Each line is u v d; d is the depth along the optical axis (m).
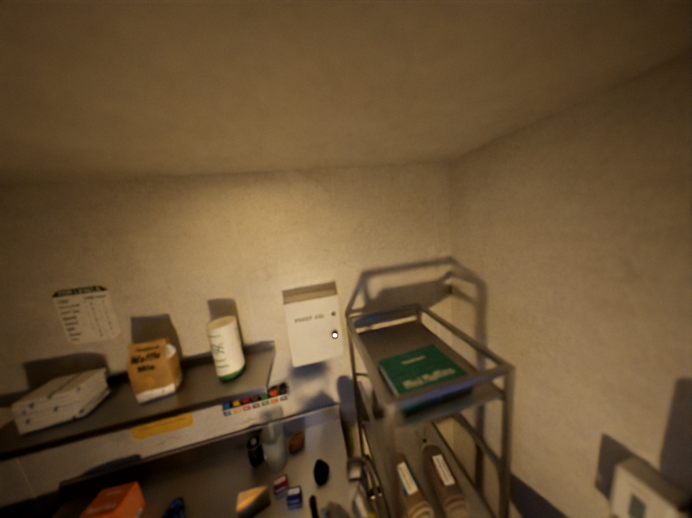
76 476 1.037
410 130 0.712
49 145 0.551
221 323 0.943
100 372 0.889
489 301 1.080
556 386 0.821
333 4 0.274
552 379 0.832
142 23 0.272
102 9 0.251
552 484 0.890
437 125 0.695
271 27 0.296
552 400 0.843
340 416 1.328
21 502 1.001
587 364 0.715
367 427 1.270
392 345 1.064
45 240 0.873
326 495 0.933
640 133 0.540
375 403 1.373
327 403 1.293
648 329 0.572
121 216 0.918
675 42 0.419
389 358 0.886
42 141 0.528
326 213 1.114
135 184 0.912
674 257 0.515
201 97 0.428
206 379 0.954
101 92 0.384
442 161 1.207
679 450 0.549
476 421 1.304
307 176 1.064
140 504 0.940
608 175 0.605
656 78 0.505
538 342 0.866
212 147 0.674
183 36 0.295
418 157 1.065
